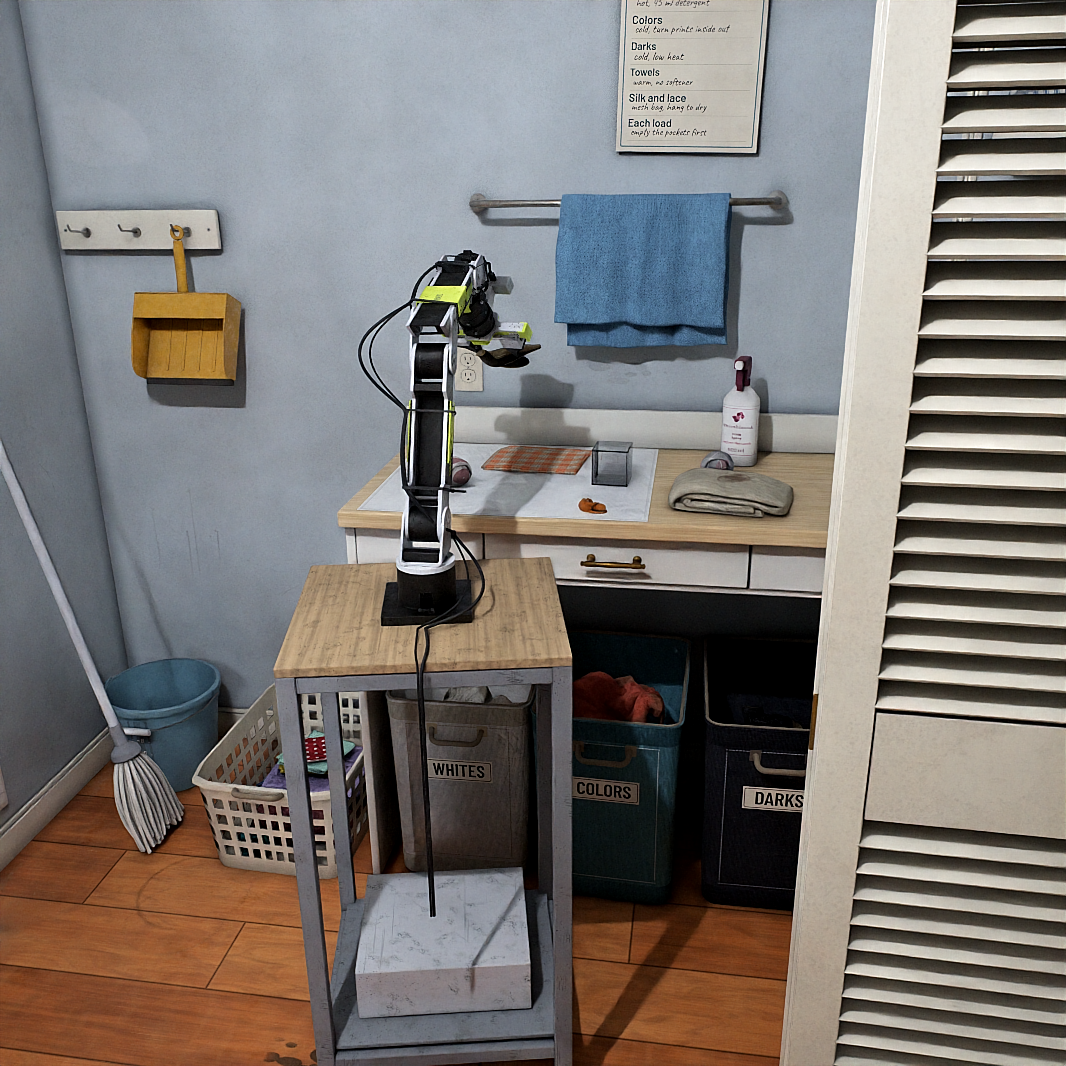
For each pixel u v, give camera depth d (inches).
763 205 88.27
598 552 78.86
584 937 85.42
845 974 42.63
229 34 90.68
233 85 92.12
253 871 94.01
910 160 31.31
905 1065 43.17
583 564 77.92
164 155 95.30
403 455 63.44
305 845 61.85
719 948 84.00
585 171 89.71
